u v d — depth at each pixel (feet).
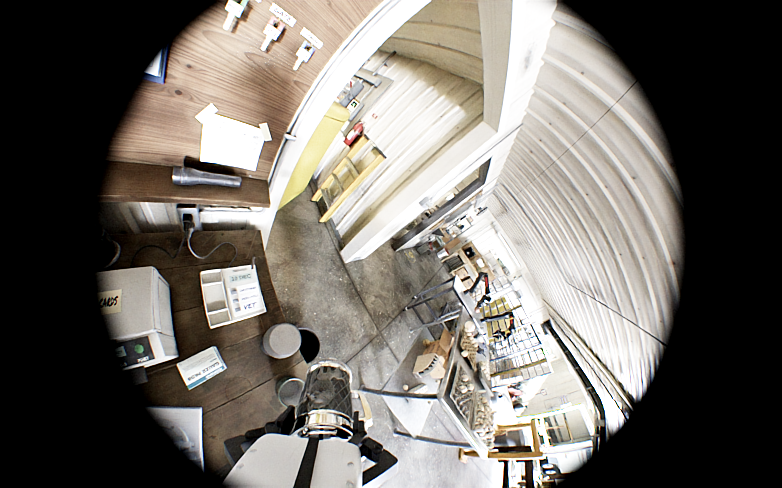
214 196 0.738
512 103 1.907
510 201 7.407
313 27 0.394
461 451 2.826
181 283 0.704
